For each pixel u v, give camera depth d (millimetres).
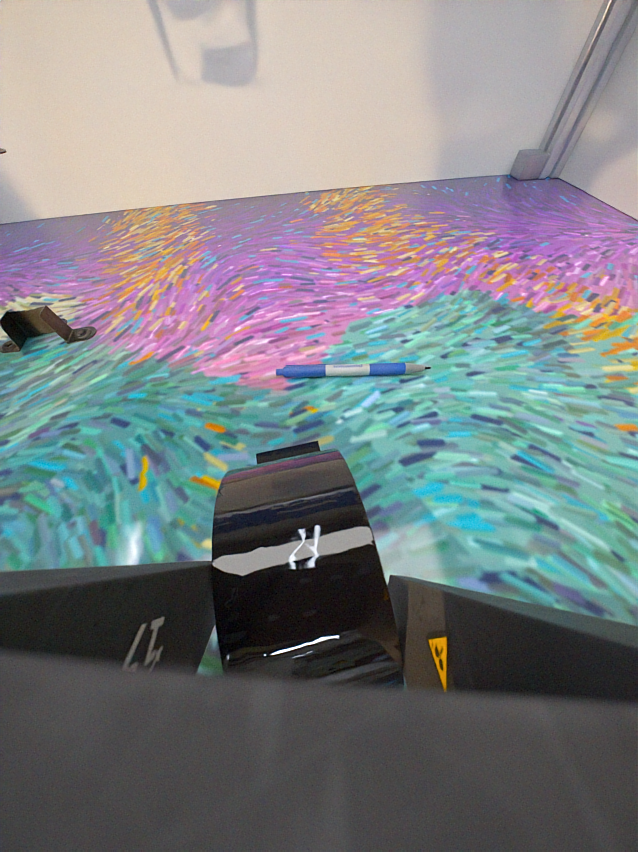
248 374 260
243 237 420
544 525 177
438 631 62
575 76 427
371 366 246
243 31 363
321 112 435
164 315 317
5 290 362
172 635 60
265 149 462
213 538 86
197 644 75
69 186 465
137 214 488
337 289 333
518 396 235
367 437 218
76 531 185
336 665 77
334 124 448
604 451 204
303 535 85
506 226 411
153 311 322
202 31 359
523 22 386
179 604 63
